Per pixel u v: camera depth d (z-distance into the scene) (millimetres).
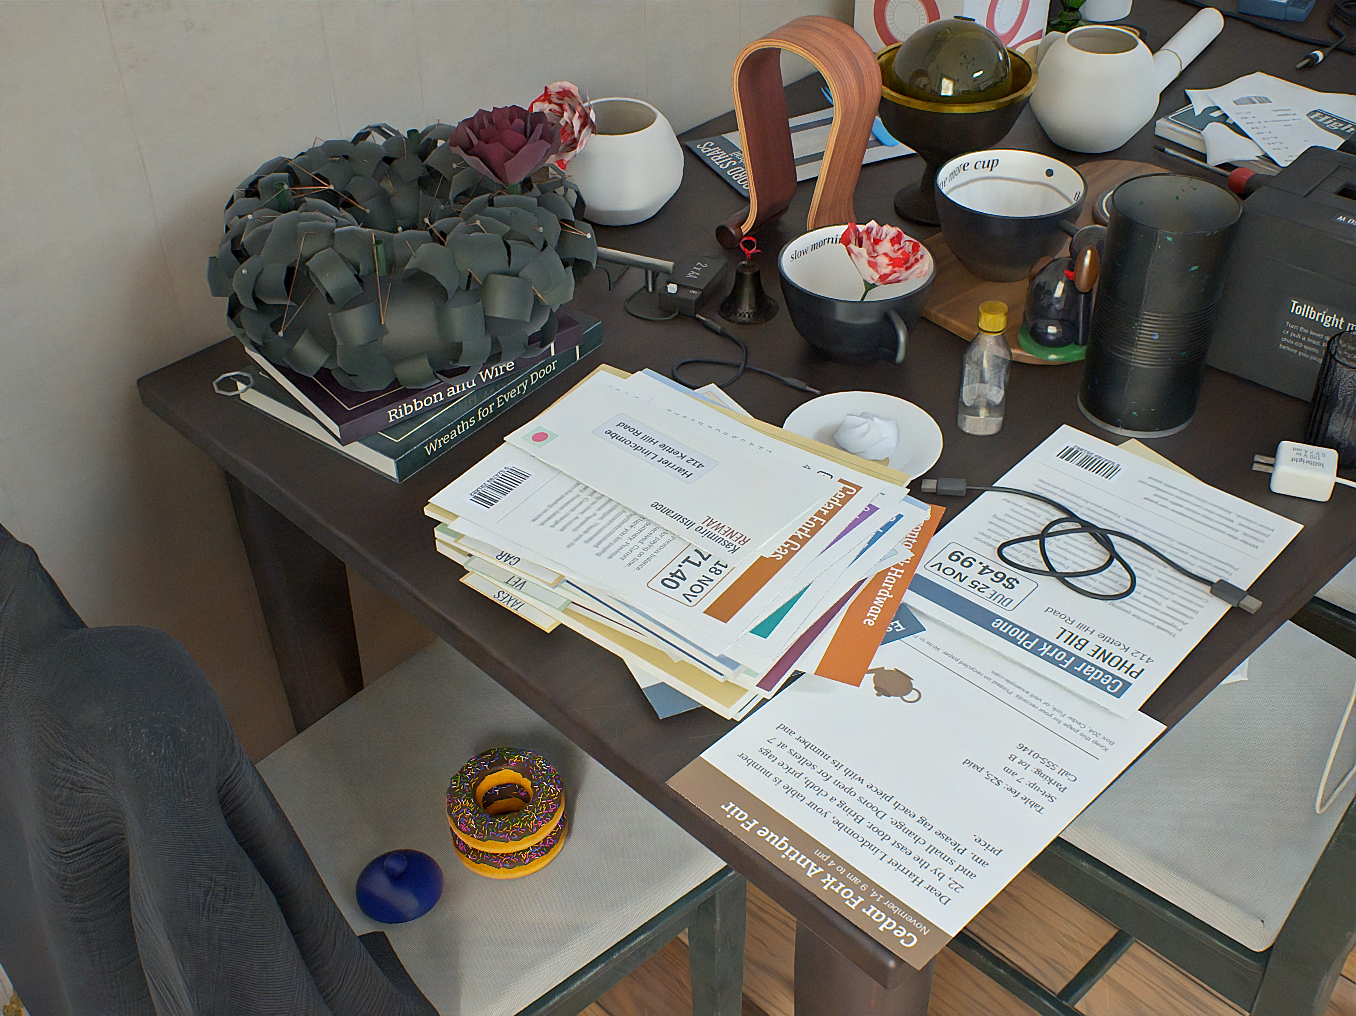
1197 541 1267
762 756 1105
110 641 880
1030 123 1865
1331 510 1302
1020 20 1972
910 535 1251
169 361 1534
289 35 1469
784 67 1982
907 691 1151
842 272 1524
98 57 1351
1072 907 1936
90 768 875
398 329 1293
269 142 1504
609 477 1233
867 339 1429
